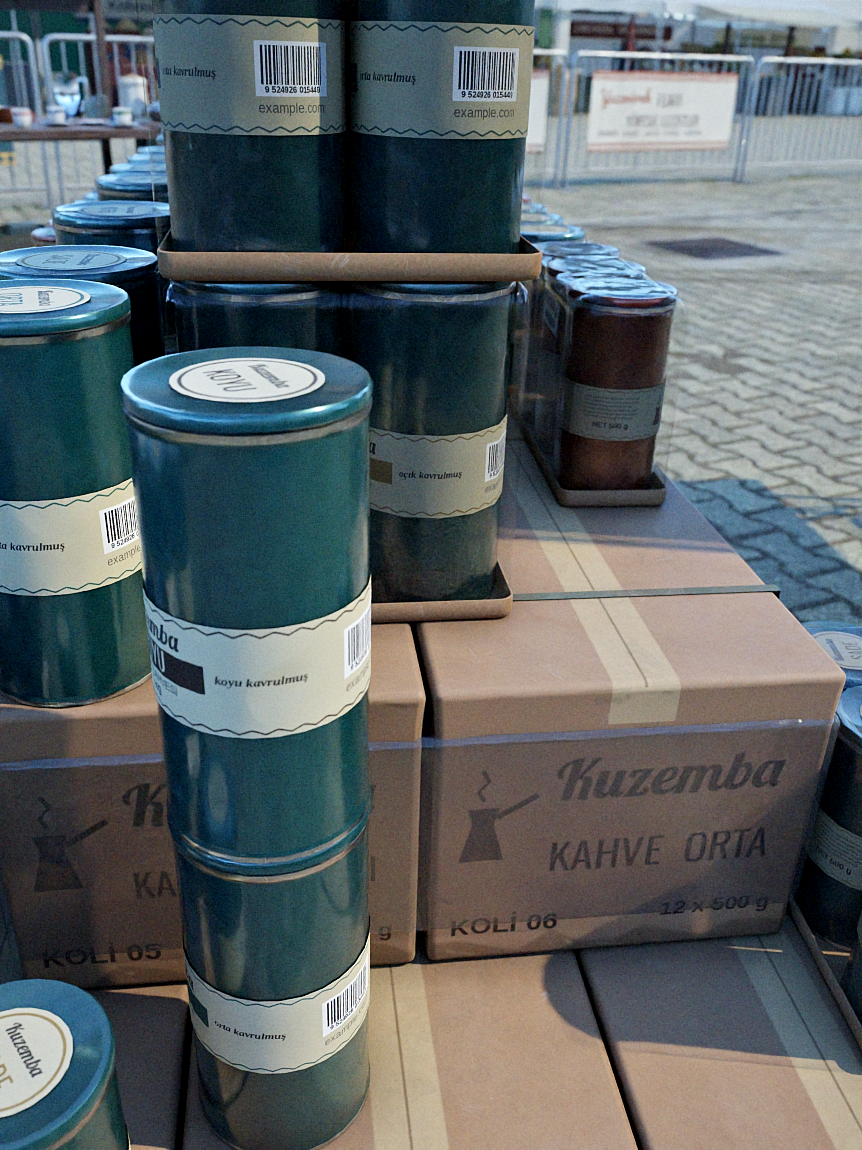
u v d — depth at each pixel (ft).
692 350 13.780
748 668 2.637
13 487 2.151
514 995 2.829
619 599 2.955
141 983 2.806
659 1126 2.493
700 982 2.886
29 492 2.157
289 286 2.372
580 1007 2.799
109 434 2.202
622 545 3.283
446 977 2.878
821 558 8.084
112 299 2.208
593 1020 2.766
